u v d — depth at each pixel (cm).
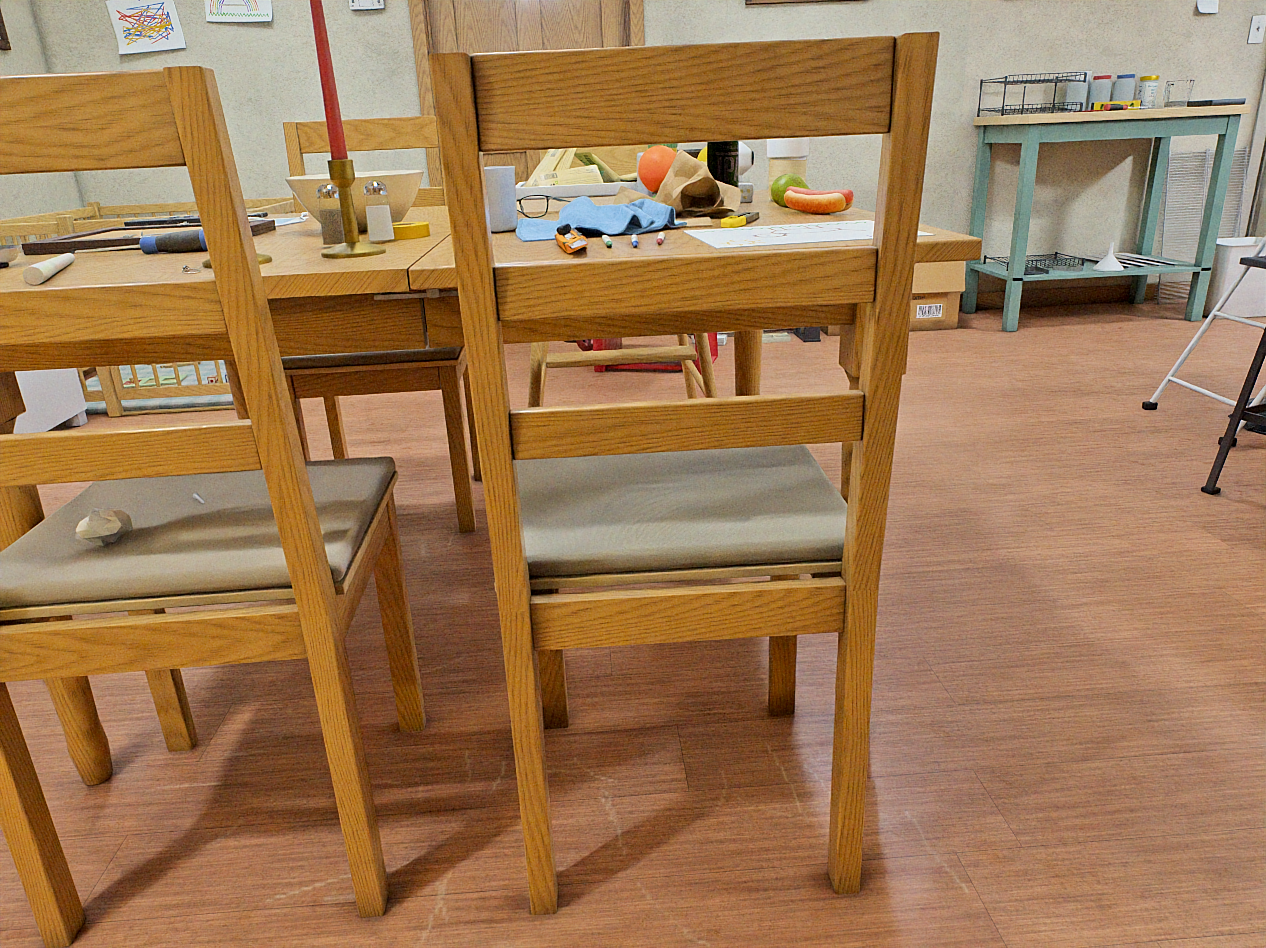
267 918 109.4
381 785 131.2
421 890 112.4
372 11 376.4
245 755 139.1
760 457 122.5
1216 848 113.2
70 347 109.5
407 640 136.6
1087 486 225.0
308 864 117.3
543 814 102.8
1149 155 417.9
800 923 105.3
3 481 84.7
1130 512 209.3
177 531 107.1
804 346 381.8
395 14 377.4
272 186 399.0
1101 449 249.3
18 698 156.7
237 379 199.6
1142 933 102.0
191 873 116.7
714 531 100.4
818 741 136.3
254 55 379.7
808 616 96.8
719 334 411.6
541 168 212.6
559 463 123.7
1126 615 166.5
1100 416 276.4
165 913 110.8
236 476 124.4
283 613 95.3
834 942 102.6
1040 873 110.7
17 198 350.2
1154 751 130.9
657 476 117.4
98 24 371.9
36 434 84.0
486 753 137.0
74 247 135.1
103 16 371.0
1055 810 120.6
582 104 71.9
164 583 96.1
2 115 71.1
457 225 75.0
